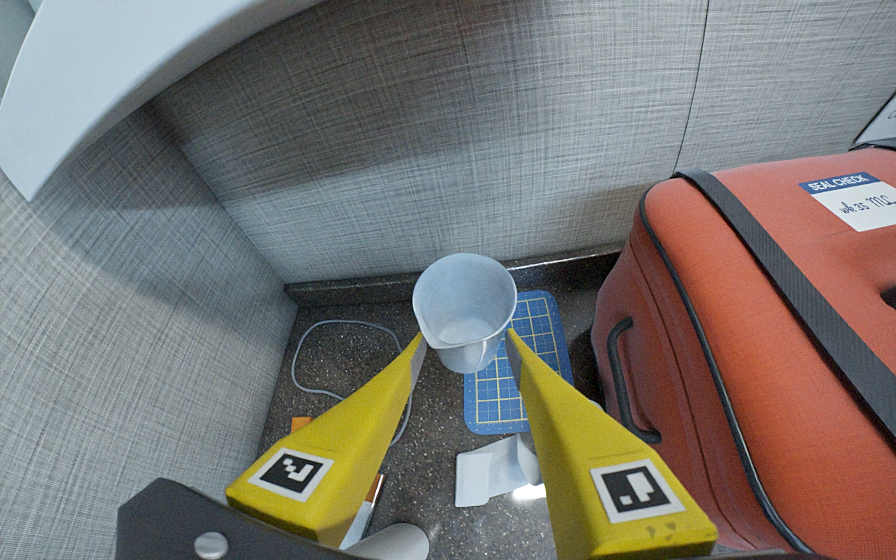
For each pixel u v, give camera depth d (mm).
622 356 179
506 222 310
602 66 168
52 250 169
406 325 398
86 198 203
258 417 358
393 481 258
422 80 221
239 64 234
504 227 315
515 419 254
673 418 94
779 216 70
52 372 148
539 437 66
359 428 73
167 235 285
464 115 235
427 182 294
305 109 259
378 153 280
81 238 195
